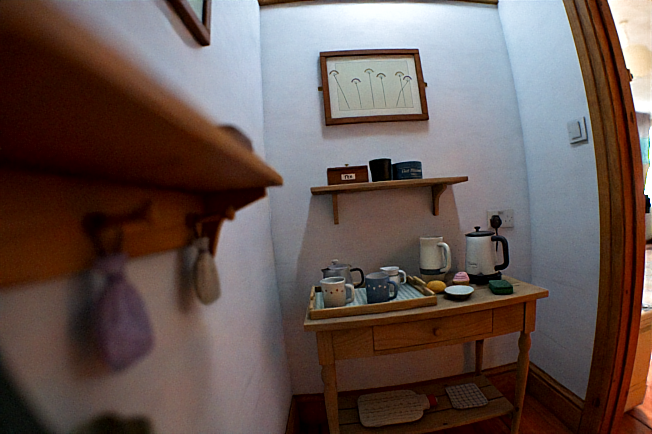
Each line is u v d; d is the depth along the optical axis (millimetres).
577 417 834
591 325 836
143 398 276
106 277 218
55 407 162
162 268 366
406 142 1169
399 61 1143
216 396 469
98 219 214
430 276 1024
